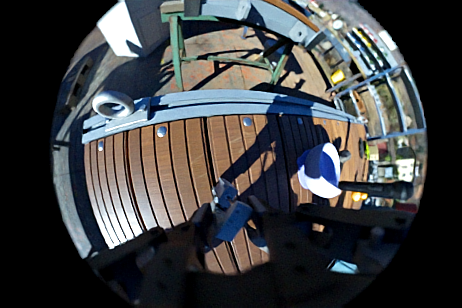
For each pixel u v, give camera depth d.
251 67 0.952
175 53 0.387
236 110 0.173
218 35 0.892
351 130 0.383
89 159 0.077
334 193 0.131
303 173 0.203
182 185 0.137
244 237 0.154
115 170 0.102
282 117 0.204
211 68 0.811
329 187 0.131
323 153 0.207
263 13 0.173
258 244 0.106
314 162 0.158
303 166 0.204
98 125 0.095
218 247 0.138
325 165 0.211
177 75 0.515
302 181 0.202
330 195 0.136
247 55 0.966
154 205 0.118
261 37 1.137
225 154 0.161
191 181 0.142
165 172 0.131
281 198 0.184
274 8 0.148
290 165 0.197
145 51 0.545
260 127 0.184
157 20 0.374
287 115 0.224
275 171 0.187
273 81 0.757
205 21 0.869
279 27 0.225
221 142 0.161
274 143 0.190
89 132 0.078
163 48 0.669
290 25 0.210
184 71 0.731
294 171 0.199
